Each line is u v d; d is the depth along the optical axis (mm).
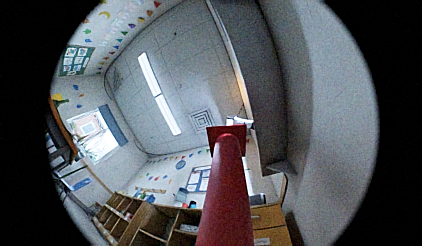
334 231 127
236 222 162
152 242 708
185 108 2385
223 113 2304
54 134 190
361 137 95
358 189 91
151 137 2965
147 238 691
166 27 1569
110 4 600
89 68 1490
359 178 94
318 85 195
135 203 1200
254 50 344
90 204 1146
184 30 1589
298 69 255
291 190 530
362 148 93
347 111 124
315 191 272
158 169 2502
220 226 157
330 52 117
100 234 588
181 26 1549
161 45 1768
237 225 157
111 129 2266
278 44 295
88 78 1670
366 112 78
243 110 2200
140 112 2638
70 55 772
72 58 859
